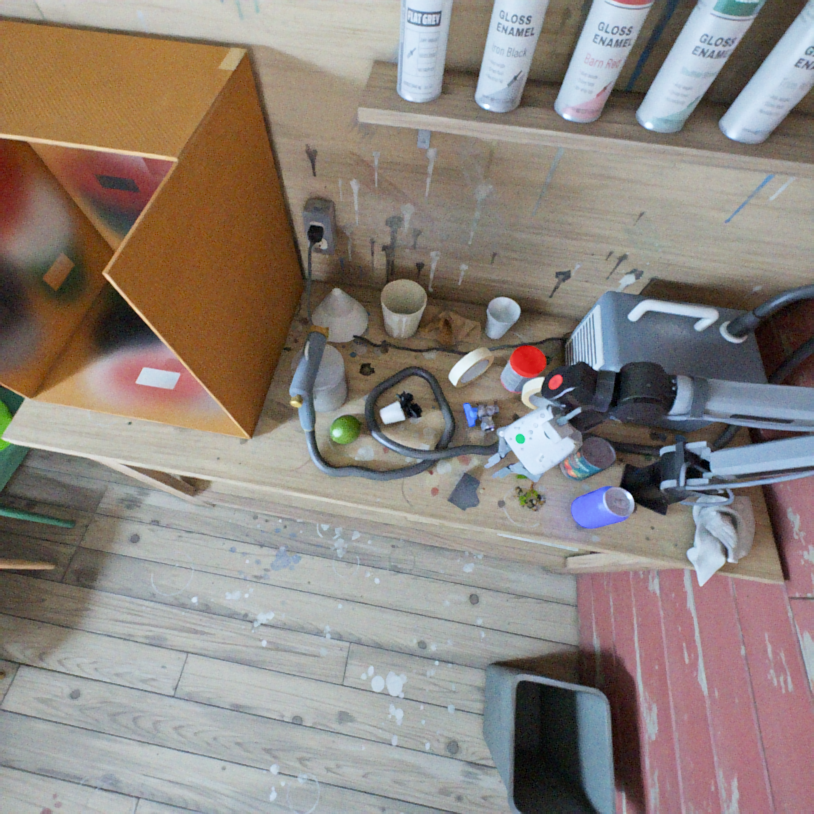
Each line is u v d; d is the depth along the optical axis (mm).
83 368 910
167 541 1605
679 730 955
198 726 1350
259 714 1367
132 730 1341
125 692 1386
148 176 798
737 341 729
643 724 1077
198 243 537
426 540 1417
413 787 1293
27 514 1404
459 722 1369
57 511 1646
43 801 1259
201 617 1491
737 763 800
